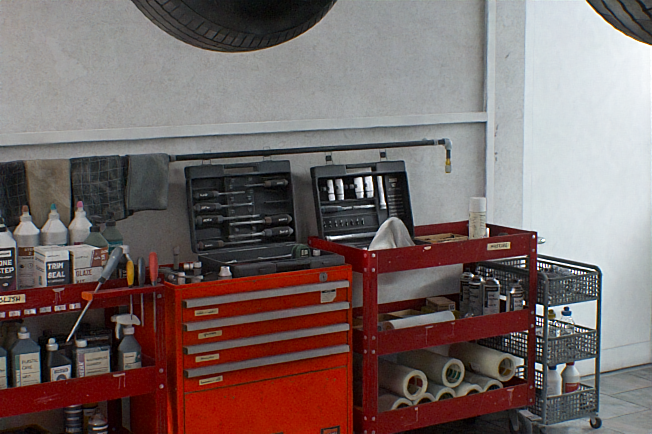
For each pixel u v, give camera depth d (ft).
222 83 14.920
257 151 15.001
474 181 17.146
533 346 16.123
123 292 12.849
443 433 16.661
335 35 15.690
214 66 14.838
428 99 16.574
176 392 13.544
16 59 13.557
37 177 13.517
